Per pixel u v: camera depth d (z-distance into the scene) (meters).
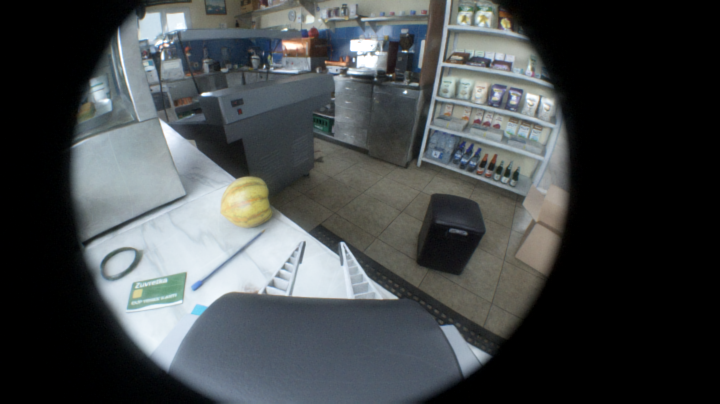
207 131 1.279
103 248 0.336
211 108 1.135
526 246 1.255
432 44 1.826
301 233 0.381
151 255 0.334
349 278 0.123
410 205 1.875
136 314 0.244
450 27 1.717
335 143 3.068
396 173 2.349
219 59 4.102
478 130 1.957
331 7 2.864
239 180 0.366
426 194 2.009
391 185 2.149
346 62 2.618
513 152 2.059
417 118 2.136
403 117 2.159
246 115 1.224
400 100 2.112
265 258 0.336
